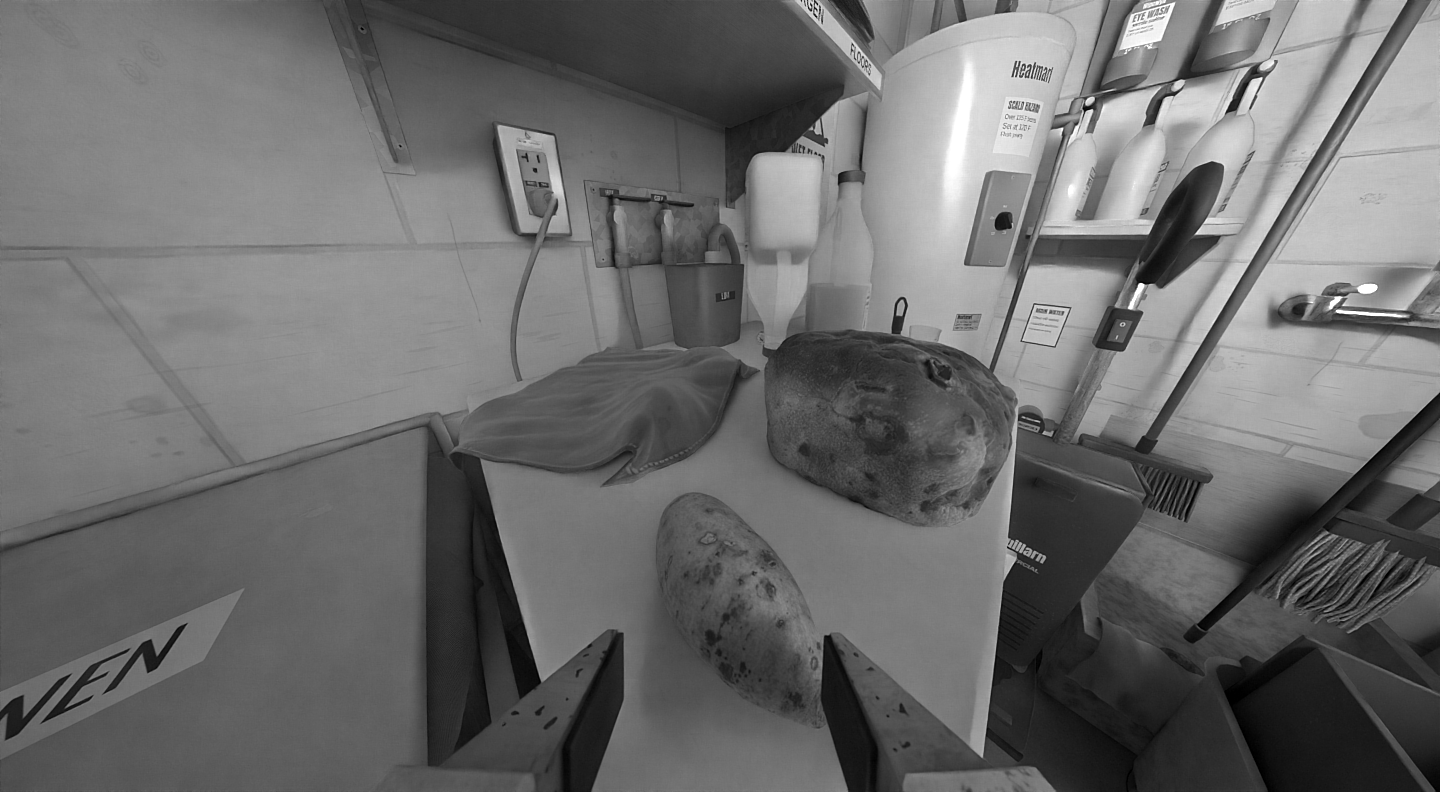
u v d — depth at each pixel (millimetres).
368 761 106
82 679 122
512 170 333
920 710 61
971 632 130
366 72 217
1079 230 709
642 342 555
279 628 145
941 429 153
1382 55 462
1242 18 544
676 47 346
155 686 122
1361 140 532
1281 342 655
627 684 115
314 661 133
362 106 269
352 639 142
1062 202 744
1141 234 641
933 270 769
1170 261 400
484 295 386
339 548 189
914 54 656
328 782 101
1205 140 579
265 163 242
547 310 447
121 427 224
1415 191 509
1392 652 580
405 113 293
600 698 67
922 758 51
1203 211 349
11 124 171
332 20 244
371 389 330
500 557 430
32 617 144
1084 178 710
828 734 102
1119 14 683
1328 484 653
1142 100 703
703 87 437
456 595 197
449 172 329
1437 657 585
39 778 97
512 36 316
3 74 166
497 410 309
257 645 138
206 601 155
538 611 139
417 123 301
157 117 204
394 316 328
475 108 329
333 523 207
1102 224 679
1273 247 584
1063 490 523
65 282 195
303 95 246
